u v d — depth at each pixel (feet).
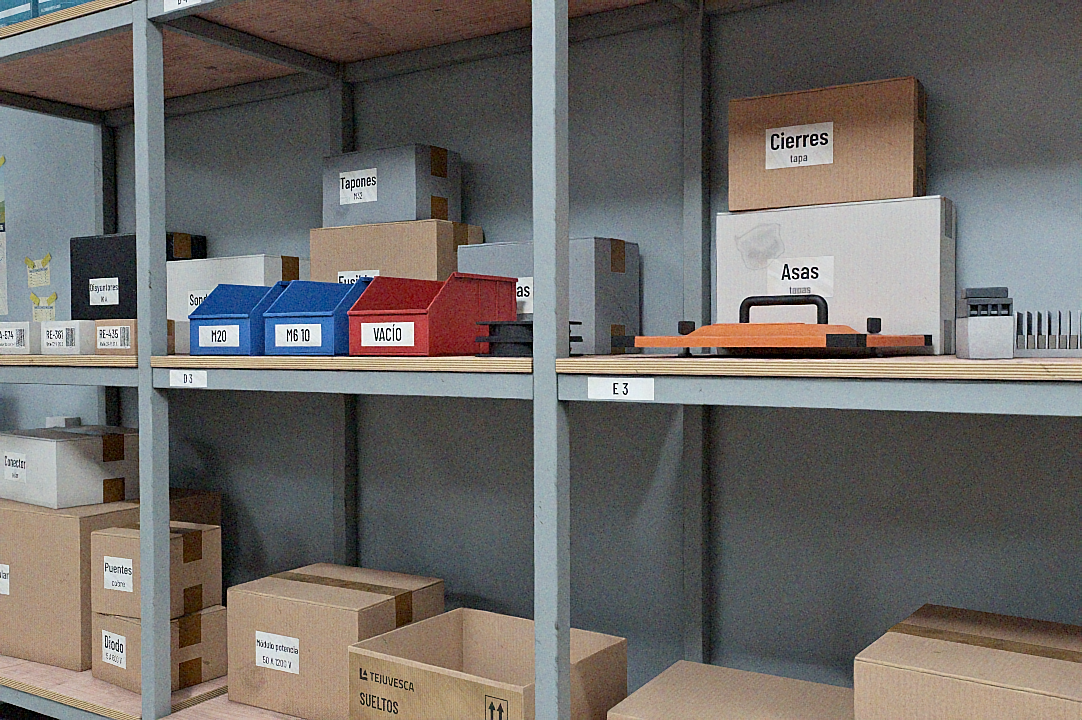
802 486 5.296
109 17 5.682
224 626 6.305
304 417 7.211
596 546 5.962
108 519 6.571
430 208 6.046
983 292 3.611
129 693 6.013
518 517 6.252
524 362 4.236
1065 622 4.659
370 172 6.139
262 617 5.723
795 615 5.331
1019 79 4.713
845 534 5.182
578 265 5.330
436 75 6.518
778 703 4.462
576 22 5.839
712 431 5.557
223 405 7.659
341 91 6.789
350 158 6.236
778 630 5.382
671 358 4.063
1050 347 3.903
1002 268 4.766
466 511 6.464
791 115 4.915
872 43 5.061
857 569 5.154
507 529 6.298
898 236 4.659
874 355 4.140
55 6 6.039
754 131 5.009
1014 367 3.238
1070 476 4.635
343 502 6.855
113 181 8.258
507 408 6.278
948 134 4.881
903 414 5.018
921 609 4.587
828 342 3.740
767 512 5.400
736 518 5.494
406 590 5.763
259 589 5.815
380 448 6.838
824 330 4.107
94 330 6.283
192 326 5.621
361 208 6.191
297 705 5.601
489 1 5.572
